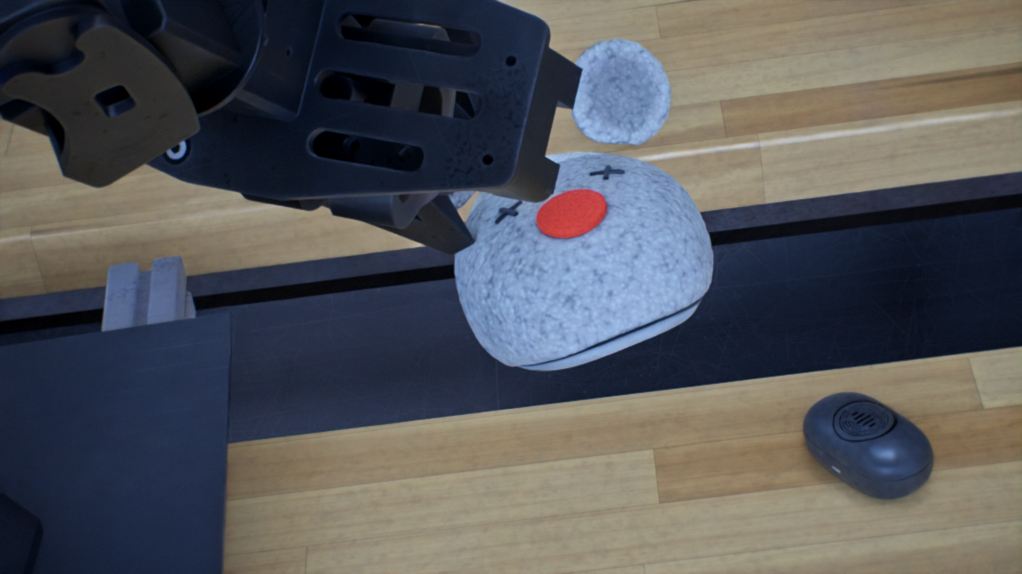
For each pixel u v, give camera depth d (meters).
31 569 1.146
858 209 2.721
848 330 1.624
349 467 1.255
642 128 0.807
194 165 0.626
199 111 0.587
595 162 0.788
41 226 1.480
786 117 1.473
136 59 0.534
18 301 2.785
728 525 1.182
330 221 1.475
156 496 1.181
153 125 0.565
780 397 1.257
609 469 1.228
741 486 1.204
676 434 1.243
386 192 0.603
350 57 0.614
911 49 1.519
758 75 1.517
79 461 1.211
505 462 1.243
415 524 1.212
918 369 1.261
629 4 1.610
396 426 1.278
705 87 1.513
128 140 0.567
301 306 1.599
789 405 1.251
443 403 1.647
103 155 0.569
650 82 0.809
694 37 1.564
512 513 1.210
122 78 0.539
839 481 1.198
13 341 1.607
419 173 0.601
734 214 2.744
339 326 1.609
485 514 1.212
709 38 1.561
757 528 1.178
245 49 0.585
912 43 1.524
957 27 1.533
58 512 1.181
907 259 1.594
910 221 1.577
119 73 0.536
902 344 1.632
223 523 1.161
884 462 1.162
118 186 1.507
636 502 1.205
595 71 0.804
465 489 1.229
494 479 1.233
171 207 1.479
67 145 0.560
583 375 1.638
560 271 0.745
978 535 1.155
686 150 1.458
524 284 0.748
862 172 1.468
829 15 1.565
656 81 0.810
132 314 1.322
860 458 1.168
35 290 1.496
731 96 1.501
